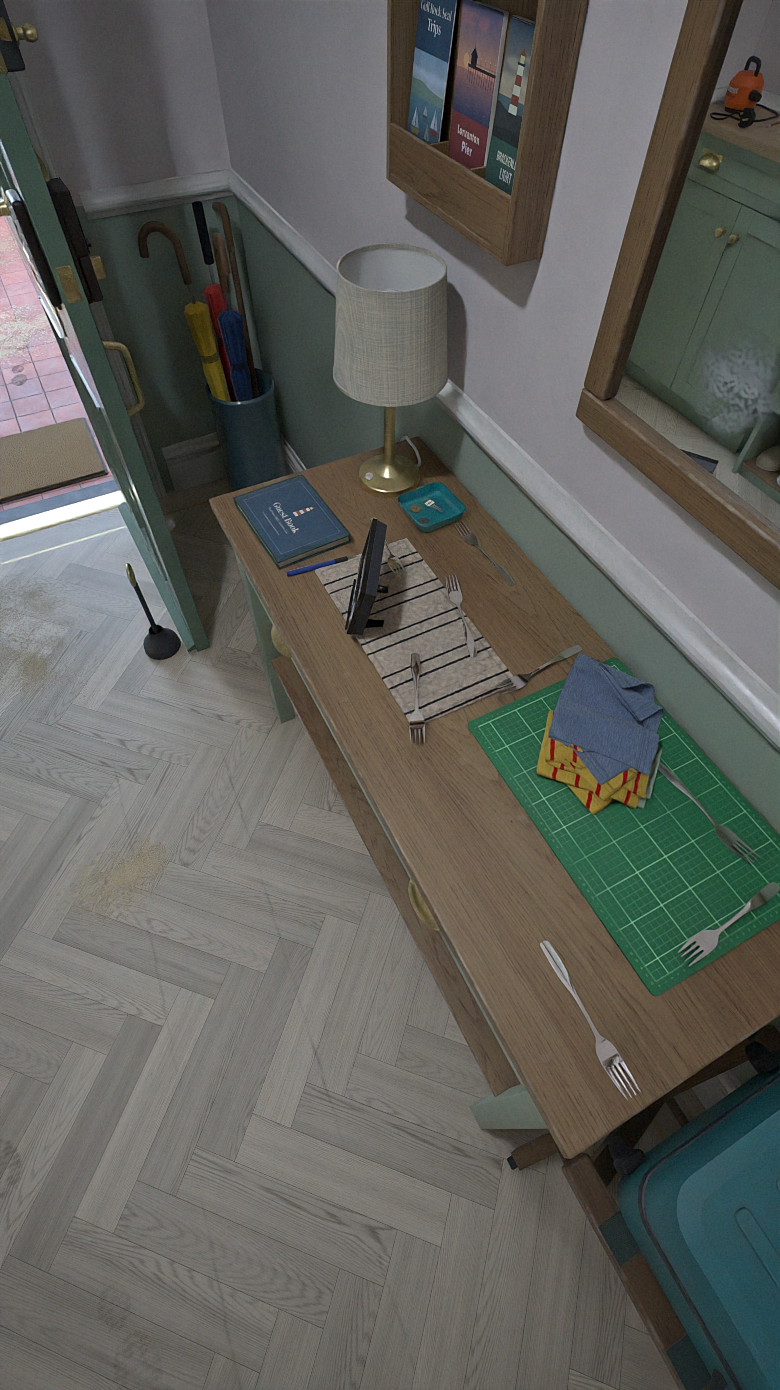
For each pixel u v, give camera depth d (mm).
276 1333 1194
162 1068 1433
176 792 1817
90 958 1563
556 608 1149
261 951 1575
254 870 1690
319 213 1478
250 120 1629
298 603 1152
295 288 1783
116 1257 1253
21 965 1553
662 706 1031
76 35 1547
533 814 920
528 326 986
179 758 1879
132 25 1577
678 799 935
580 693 1035
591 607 1112
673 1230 734
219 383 2078
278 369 2201
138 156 1764
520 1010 778
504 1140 1363
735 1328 682
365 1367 1170
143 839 1737
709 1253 711
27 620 2175
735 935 827
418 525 1245
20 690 2011
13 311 3387
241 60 1545
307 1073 1430
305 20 1226
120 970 1548
